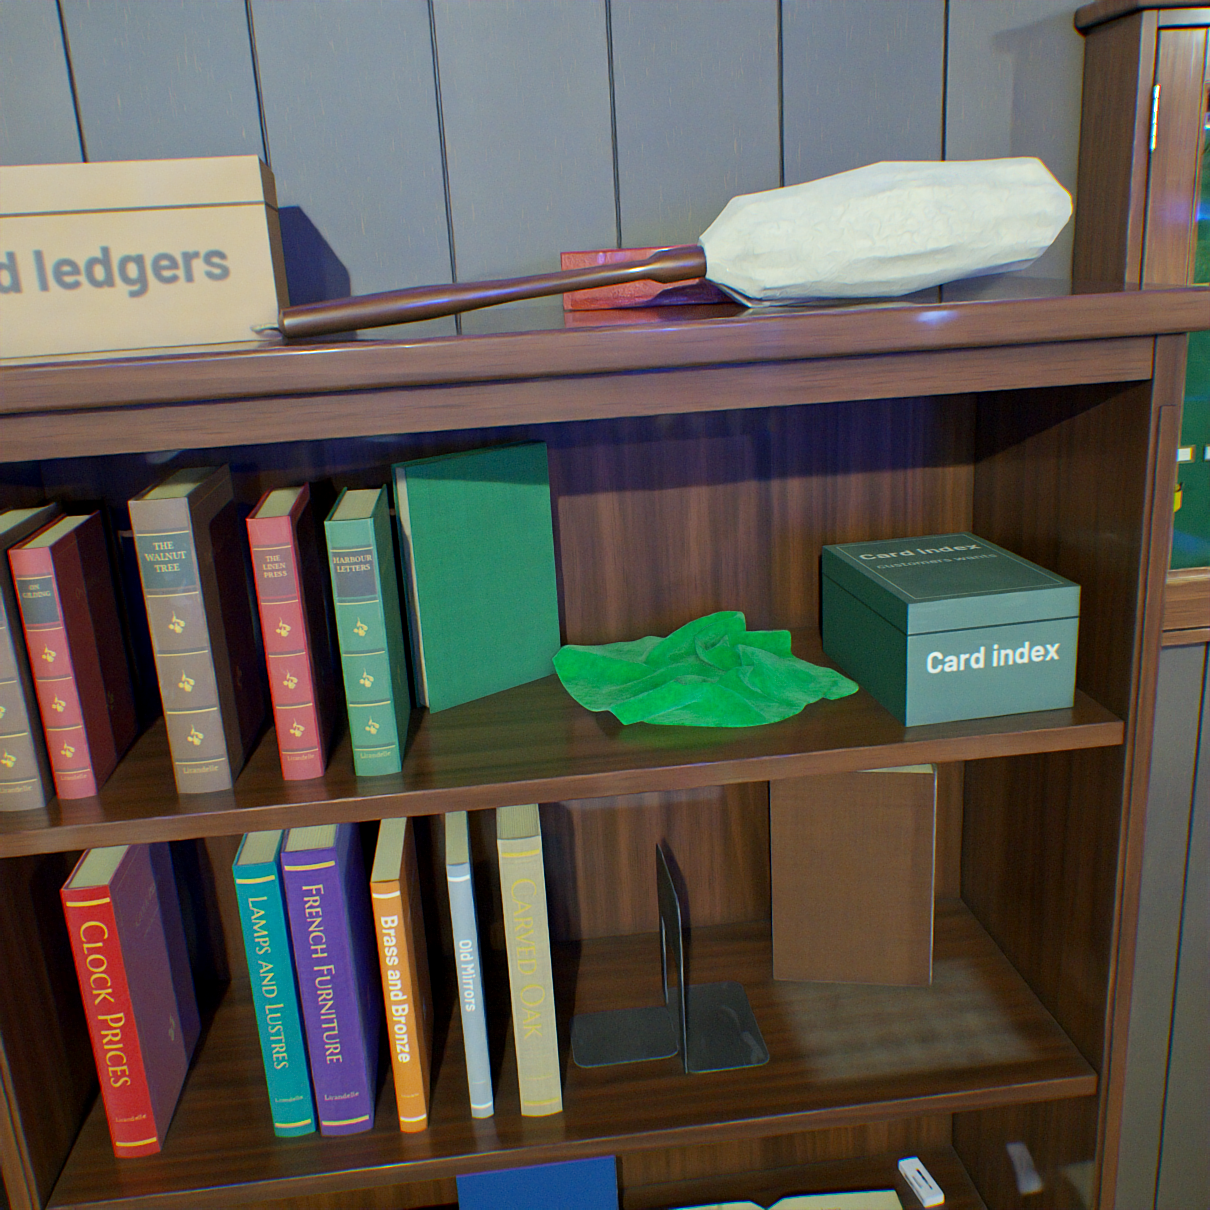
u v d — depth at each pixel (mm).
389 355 768
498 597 1038
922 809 1091
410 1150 975
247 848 960
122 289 810
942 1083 1015
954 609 912
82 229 795
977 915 1251
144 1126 980
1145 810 942
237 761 918
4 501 979
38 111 1011
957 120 1097
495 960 1227
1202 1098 1447
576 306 968
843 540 1166
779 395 819
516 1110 1013
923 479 1158
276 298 831
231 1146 991
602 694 1031
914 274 863
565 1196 1237
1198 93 1019
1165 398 849
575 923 1250
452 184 1064
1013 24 1079
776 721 958
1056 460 996
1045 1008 1103
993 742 915
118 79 1011
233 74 1020
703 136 1076
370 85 1034
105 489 1074
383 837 1002
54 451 777
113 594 979
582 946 1243
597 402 807
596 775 885
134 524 835
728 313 830
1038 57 1090
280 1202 1305
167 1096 1021
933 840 1099
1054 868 1064
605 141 1068
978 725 929
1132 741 923
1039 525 1036
